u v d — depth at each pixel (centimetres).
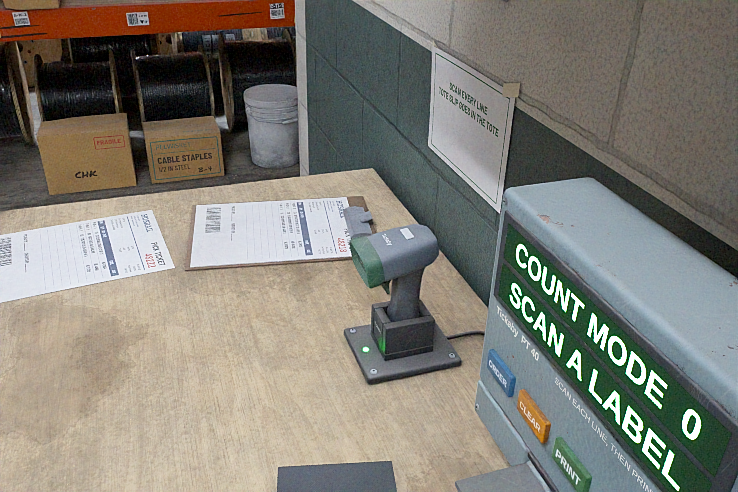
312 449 77.7
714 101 58.2
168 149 338.4
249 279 107.4
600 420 49.7
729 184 57.9
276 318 98.8
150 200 130.1
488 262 102.9
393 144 135.1
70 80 357.0
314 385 86.8
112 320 97.6
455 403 84.6
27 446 77.2
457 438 79.6
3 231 118.8
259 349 92.7
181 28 311.5
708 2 57.3
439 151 113.7
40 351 91.4
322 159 191.7
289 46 391.2
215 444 78.0
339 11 156.7
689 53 60.1
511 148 91.7
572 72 76.5
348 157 166.6
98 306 100.4
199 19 312.0
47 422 80.4
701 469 40.0
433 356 90.3
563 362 52.6
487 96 95.4
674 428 41.7
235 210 126.3
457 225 111.7
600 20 70.7
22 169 356.1
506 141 92.2
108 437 78.6
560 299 51.8
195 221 122.4
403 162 131.2
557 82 79.5
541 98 83.1
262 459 76.3
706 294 45.0
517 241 56.7
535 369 57.7
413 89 121.3
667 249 50.0
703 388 39.4
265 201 130.1
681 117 62.0
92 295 102.8
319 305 101.8
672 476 42.5
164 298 102.5
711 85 58.3
